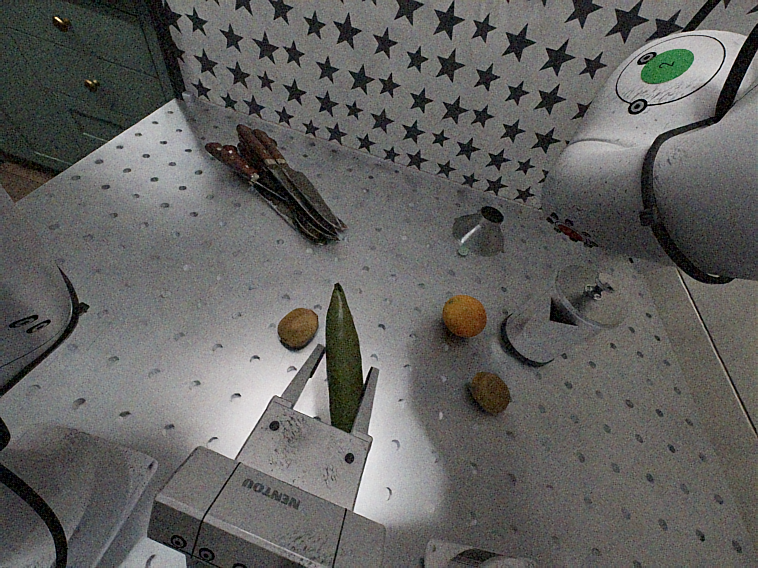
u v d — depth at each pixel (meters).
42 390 0.343
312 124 0.707
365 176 0.688
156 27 0.604
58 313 0.143
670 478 0.432
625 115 0.173
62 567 0.223
